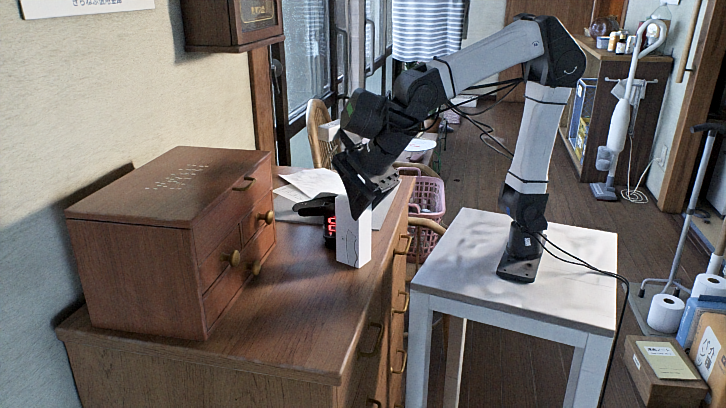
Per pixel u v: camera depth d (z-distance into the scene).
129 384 0.852
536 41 0.829
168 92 1.124
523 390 1.894
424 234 1.882
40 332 0.838
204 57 1.257
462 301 0.916
